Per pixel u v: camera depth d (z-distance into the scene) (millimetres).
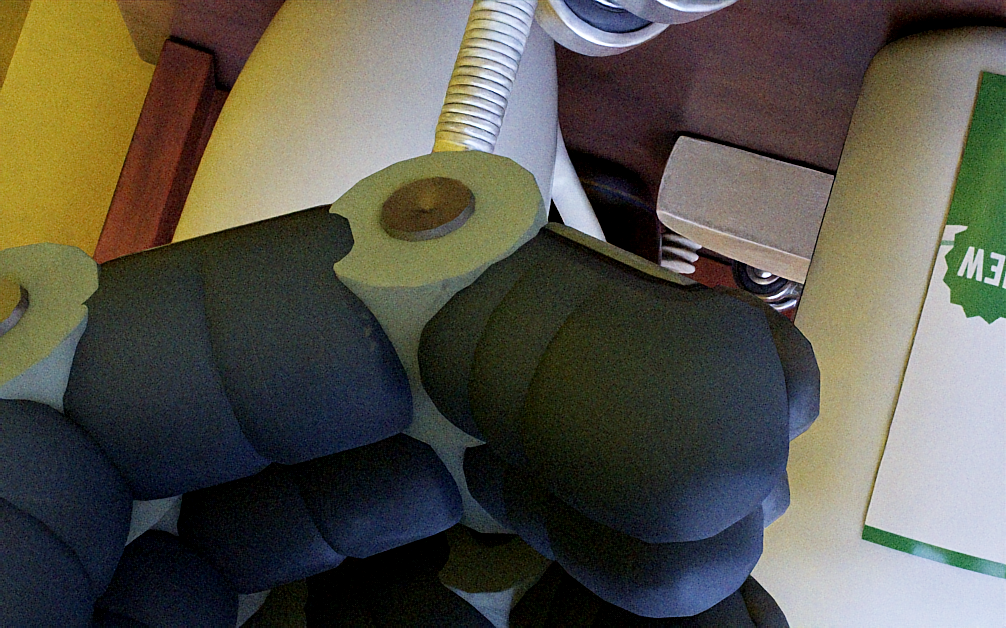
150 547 56
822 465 175
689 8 142
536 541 55
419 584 66
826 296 186
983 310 167
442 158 52
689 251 436
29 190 474
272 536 59
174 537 58
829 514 172
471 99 145
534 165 225
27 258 51
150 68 487
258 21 330
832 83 234
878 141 185
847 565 169
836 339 180
